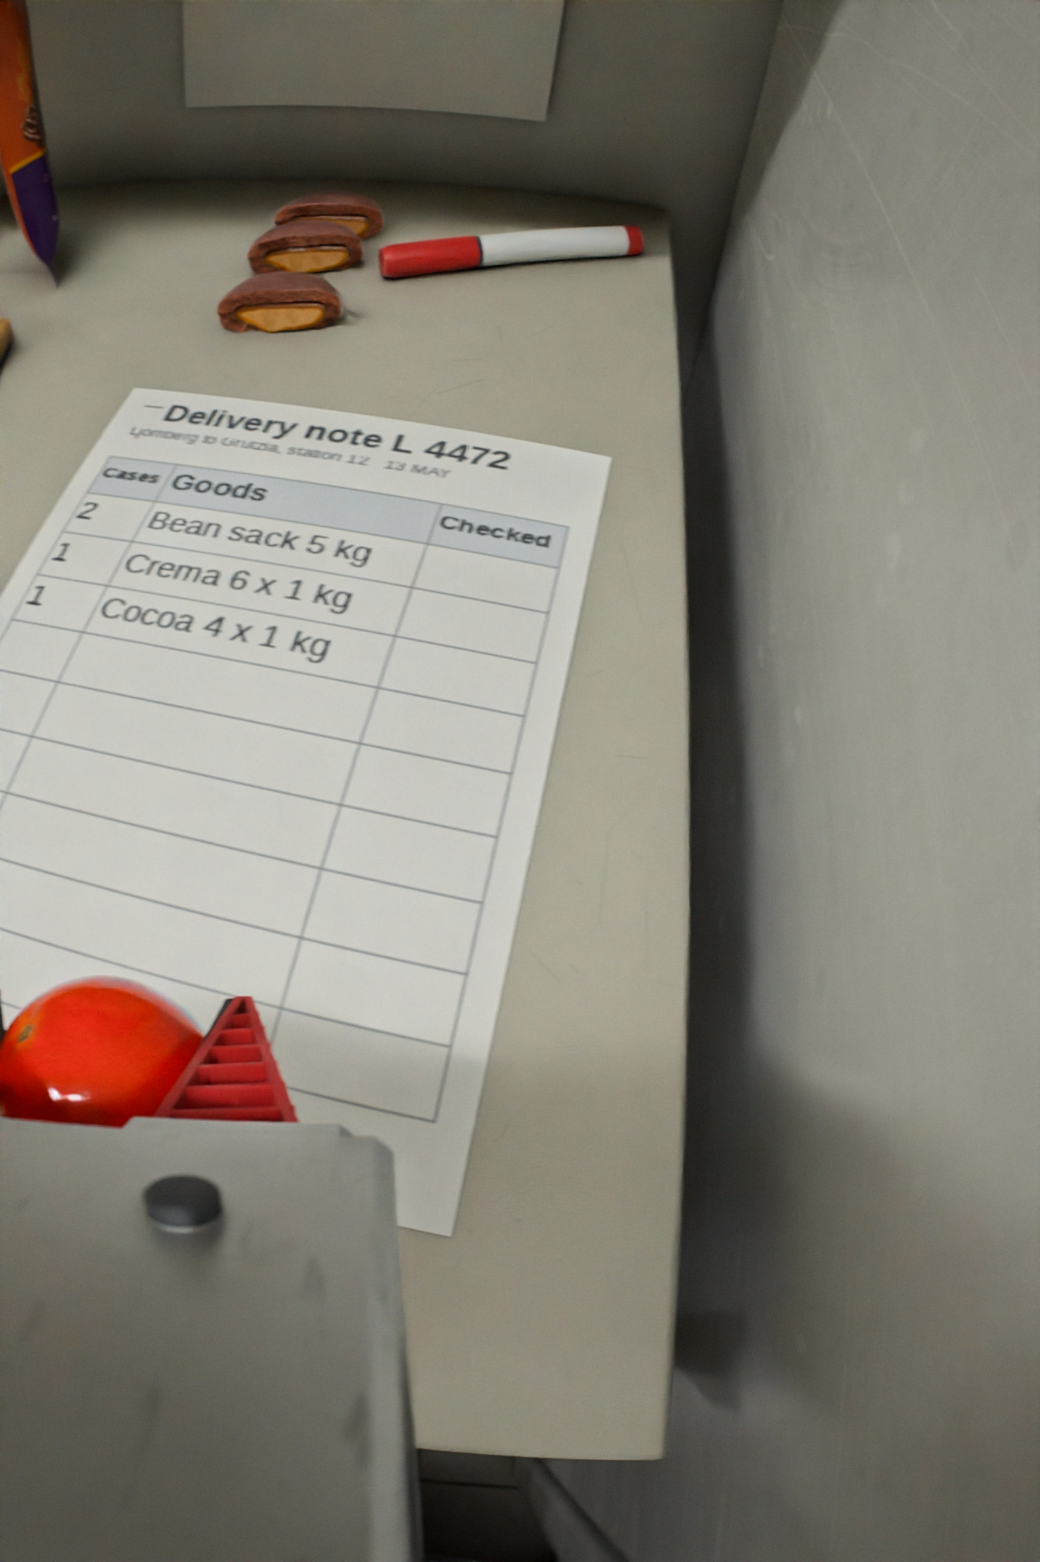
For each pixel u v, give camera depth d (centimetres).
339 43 43.9
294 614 34.6
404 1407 6.3
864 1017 23.3
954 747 20.2
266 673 33.2
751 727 38.0
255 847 30.0
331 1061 27.0
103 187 51.0
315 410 40.3
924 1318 16.8
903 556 23.9
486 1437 22.1
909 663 23.1
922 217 22.6
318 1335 5.4
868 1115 22.0
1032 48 15.3
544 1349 23.5
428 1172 25.7
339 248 45.1
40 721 31.4
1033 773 16.7
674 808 32.3
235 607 34.5
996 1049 16.6
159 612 34.1
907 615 23.5
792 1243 25.2
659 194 52.8
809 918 28.6
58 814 29.8
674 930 30.1
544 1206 25.6
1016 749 17.4
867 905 24.2
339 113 48.6
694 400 58.3
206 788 30.9
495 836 31.1
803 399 34.1
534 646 34.9
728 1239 31.3
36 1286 5.5
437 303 45.2
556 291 46.7
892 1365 17.6
